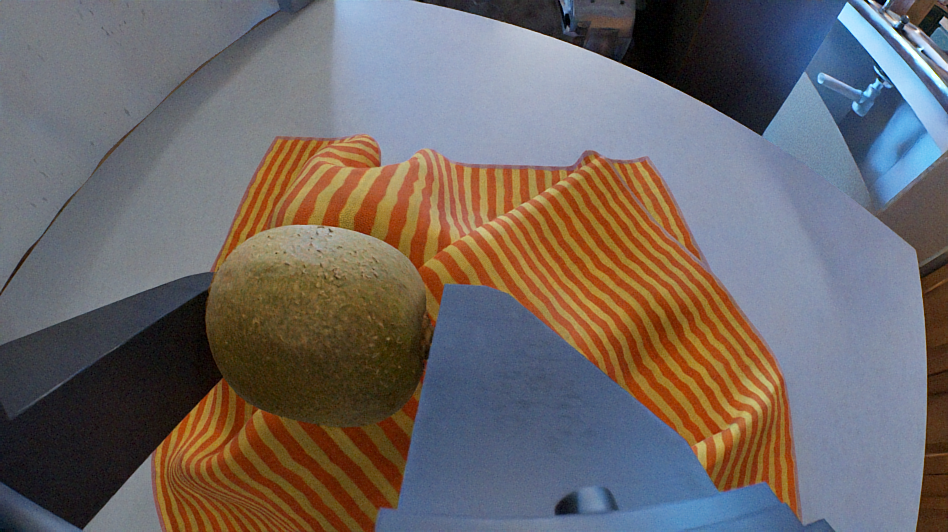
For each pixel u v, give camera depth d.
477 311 0.080
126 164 0.300
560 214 0.228
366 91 0.328
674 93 0.336
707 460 0.166
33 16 0.167
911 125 0.788
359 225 0.146
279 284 0.069
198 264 0.244
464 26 0.383
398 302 0.079
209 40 0.367
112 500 0.156
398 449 0.136
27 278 0.233
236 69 0.363
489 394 0.052
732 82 0.634
